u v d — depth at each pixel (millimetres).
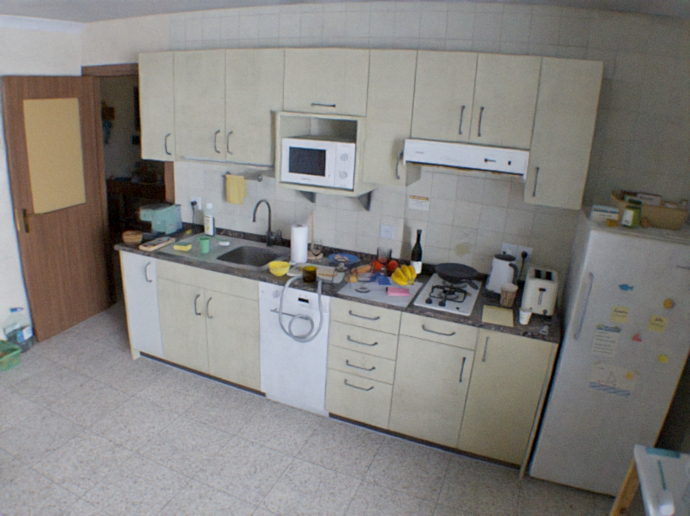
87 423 2695
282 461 2540
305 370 2792
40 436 2535
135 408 2879
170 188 3544
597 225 2035
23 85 3014
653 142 2261
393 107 2420
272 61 2603
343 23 2714
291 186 2699
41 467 2309
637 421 2084
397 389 2594
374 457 2609
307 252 3104
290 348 2788
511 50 2411
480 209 2719
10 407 2744
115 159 6209
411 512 2237
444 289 2534
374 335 2554
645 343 1980
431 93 2326
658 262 1873
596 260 1975
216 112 2835
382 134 2483
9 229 3285
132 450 2521
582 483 2278
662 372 1981
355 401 2727
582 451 2233
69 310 3756
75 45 3497
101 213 3983
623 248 1916
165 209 3234
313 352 2732
